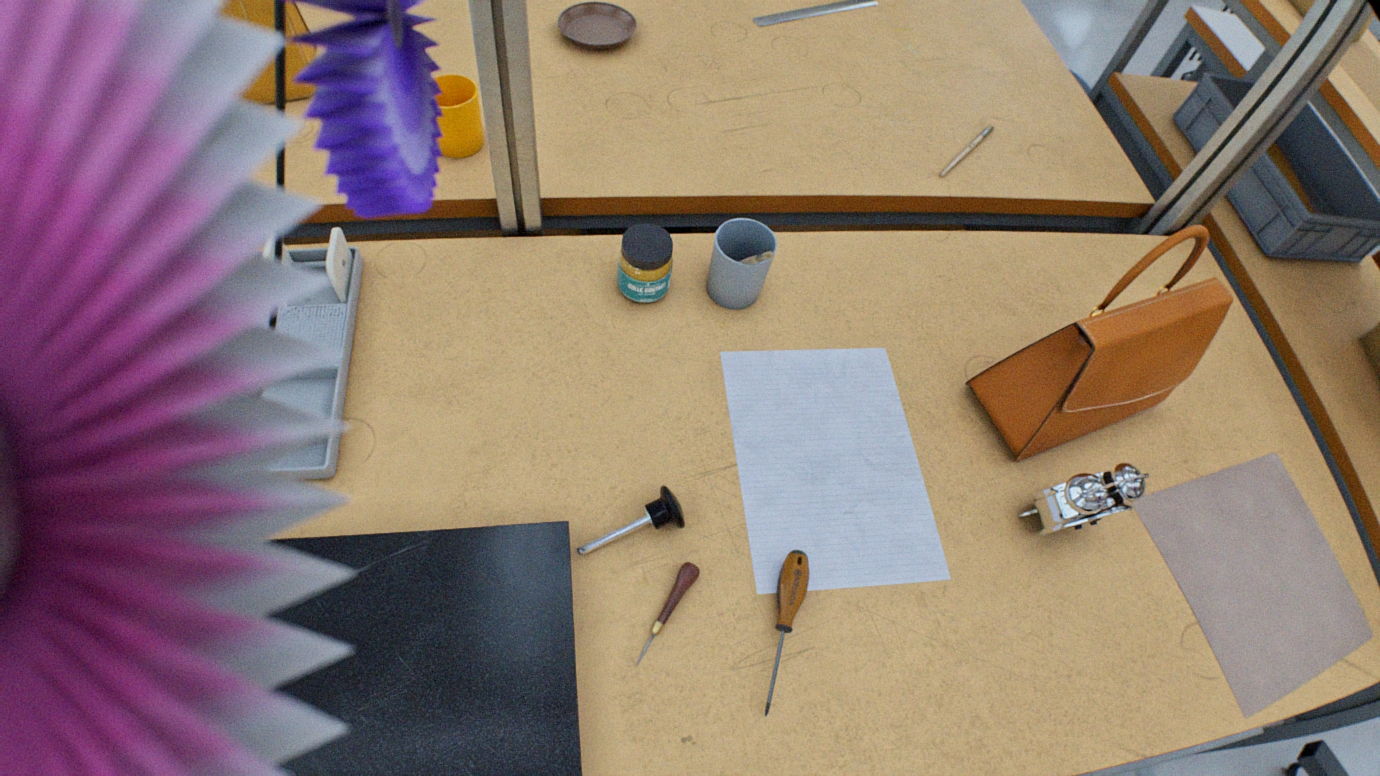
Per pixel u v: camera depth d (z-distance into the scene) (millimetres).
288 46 1048
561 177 1081
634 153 1123
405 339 910
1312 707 767
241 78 108
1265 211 1161
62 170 72
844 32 1361
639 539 806
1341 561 874
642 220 1137
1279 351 1091
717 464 862
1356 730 1488
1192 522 883
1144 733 742
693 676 737
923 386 949
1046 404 823
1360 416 1011
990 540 845
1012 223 1237
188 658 89
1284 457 952
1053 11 3002
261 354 131
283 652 129
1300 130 1297
